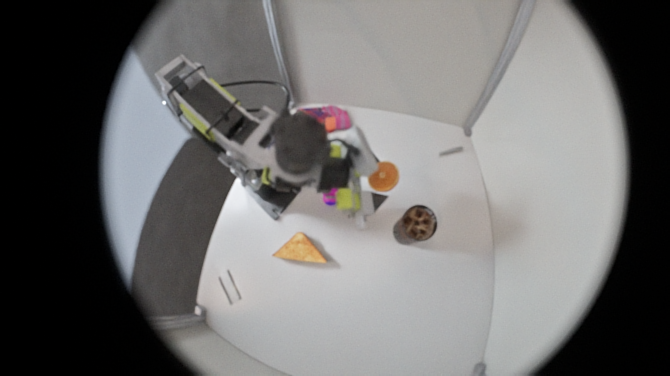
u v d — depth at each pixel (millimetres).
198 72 128
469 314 237
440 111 593
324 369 160
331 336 222
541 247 173
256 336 184
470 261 324
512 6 155
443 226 385
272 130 145
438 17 292
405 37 377
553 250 137
